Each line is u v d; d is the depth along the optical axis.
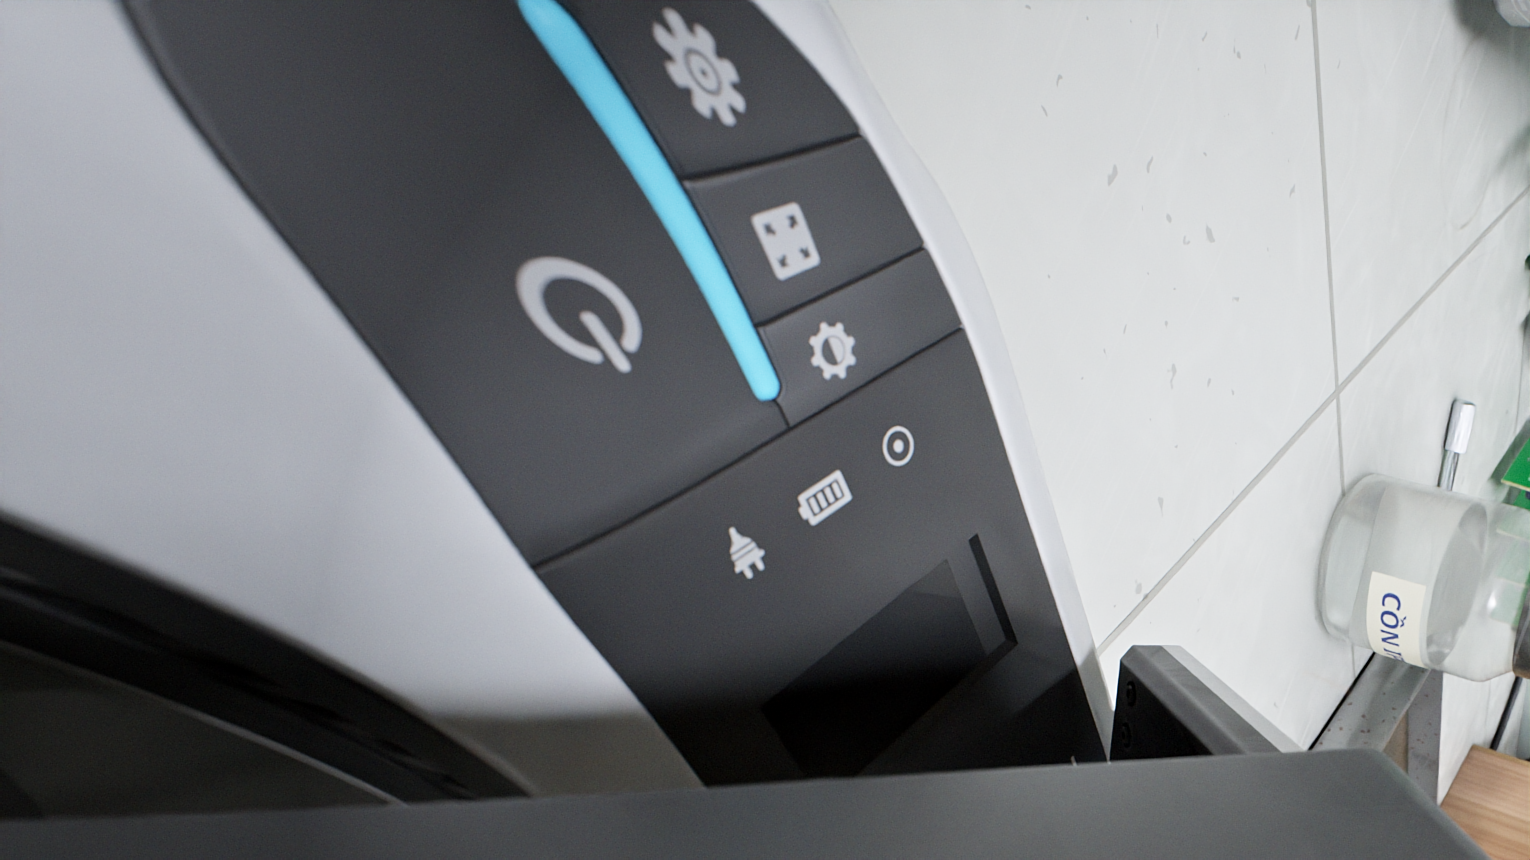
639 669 0.076
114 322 0.058
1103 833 0.063
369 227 0.060
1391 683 0.393
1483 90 0.328
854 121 0.077
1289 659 0.331
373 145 0.059
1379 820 0.072
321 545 0.064
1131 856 0.061
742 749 0.087
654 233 0.068
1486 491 0.492
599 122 0.065
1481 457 0.464
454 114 0.061
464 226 0.062
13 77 0.055
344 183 0.059
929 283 0.089
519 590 0.068
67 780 0.103
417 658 0.068
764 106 0.071
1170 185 0.198
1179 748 0.116
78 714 0.102
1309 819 0.070
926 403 0.094
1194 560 0.254
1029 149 0.163
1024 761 0.126
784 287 0.076
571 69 0.064
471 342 0.063
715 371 0.074
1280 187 0.235
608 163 0.065
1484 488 0.487
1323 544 0.326
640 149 0.066
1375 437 0.339
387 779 0.096
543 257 0.064
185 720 0.105
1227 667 0.291
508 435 0.065
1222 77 0.202
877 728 0.104
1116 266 0.192
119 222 0.057
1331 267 0.271
